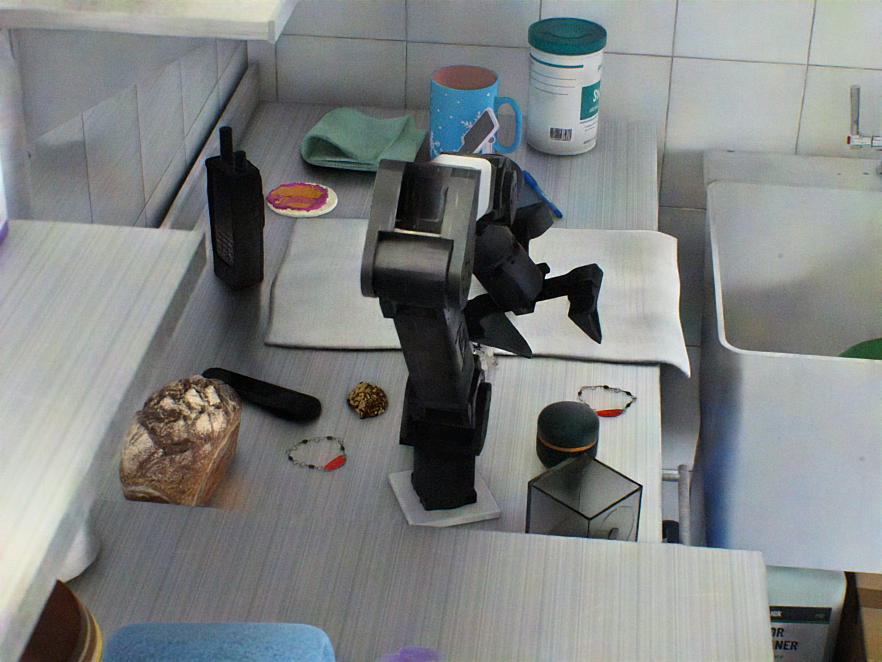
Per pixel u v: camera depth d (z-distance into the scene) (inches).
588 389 72.61
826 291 97.15
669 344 75.71
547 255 82.96
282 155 93.02
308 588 54.58
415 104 99.83
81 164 68.10
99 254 41.41
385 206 54.14
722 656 52.01
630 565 55.90
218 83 92.12
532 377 73.38
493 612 53.70
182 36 54.45
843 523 83.49
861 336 98.22
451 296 53.62
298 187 88.59
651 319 77.38
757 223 95.69
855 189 94.18
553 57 90.77
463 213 53.68
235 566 55.49
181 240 42.12
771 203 95.04
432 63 98.37
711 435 84.30
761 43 95.49
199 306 78.28
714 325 83.56
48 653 47.36
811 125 97.70
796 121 97.68
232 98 93.98
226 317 77.44
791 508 83.31
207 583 54.70
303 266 81.43
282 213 86.57
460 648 52.17
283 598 54.12
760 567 55.90
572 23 93.08
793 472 82.03
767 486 82.70
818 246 95.92
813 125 97.68
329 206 87.09
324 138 91.03
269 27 53.91
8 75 46.39
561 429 65.76
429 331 56.55
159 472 61.44
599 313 78.05
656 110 98.32
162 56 58.59
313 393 71.95
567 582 55.08
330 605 53.86
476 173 54.01
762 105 97.41
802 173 95.89
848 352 92.86
